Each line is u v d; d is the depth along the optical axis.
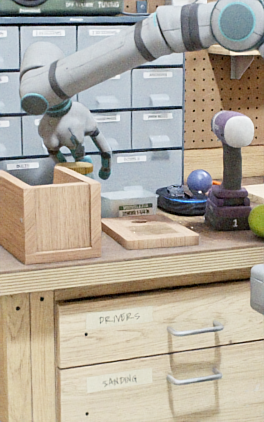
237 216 1.983
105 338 1.822
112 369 1.840
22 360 1.787
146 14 2.331
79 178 1.800
